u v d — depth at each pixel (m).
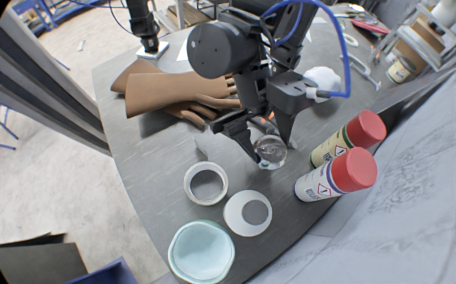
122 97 0.453
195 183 0.377
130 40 1.901
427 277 0.075
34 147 1.165
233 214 0.236
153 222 0.330
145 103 0.378
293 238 0.344
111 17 2.197
